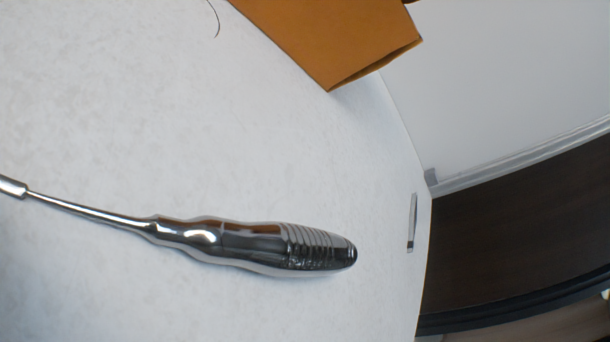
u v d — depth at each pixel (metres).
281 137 0.193
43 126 0.072
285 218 0.169
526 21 0.353
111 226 0.087
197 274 0.110
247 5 0.196
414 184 0.463
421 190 0.498
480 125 0.482
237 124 0.162
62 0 0.082
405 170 0.439
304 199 0.191
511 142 0.461
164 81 0.127
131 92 0.109
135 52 0.115
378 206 0.295
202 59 0.154
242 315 0.120
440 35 0.449
